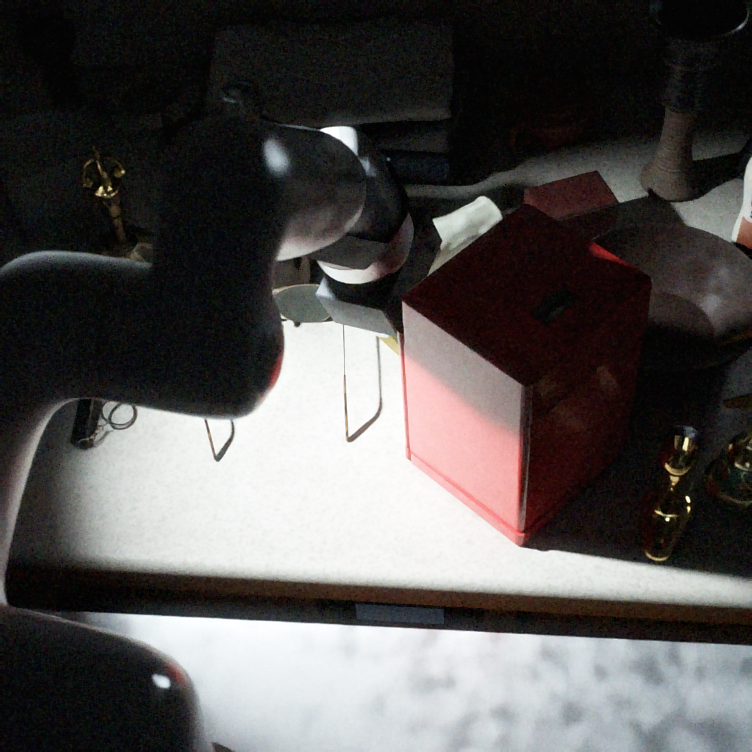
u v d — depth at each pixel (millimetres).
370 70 1276
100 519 1045
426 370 948
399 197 925
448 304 906
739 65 1354
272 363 691
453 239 1174
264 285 680
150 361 674
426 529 1021
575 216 1171
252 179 661
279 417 1103
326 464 1068
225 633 973
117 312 677
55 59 1325
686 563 988
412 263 976
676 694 920
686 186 1240
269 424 1098
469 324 893
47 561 1027
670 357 1119
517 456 921
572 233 945
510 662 944
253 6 1358
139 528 1037
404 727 916
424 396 976
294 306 1161
